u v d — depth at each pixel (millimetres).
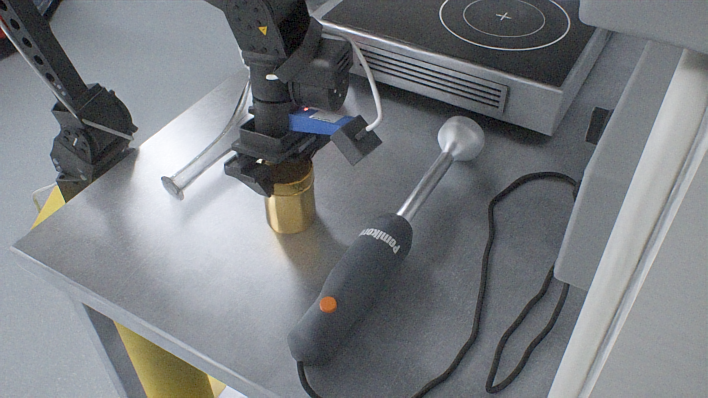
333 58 676
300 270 800
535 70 943
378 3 1097
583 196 415
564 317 746
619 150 412
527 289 776
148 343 1253
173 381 1361
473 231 847
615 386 373
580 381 454
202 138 993
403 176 926
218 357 710
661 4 300
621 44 1188
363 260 731
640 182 332
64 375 1706
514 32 1023
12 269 1973
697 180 268
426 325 740
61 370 1717
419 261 810
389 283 784
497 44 997
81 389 1676
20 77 2747
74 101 915
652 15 305
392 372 696
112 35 3000
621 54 1162
